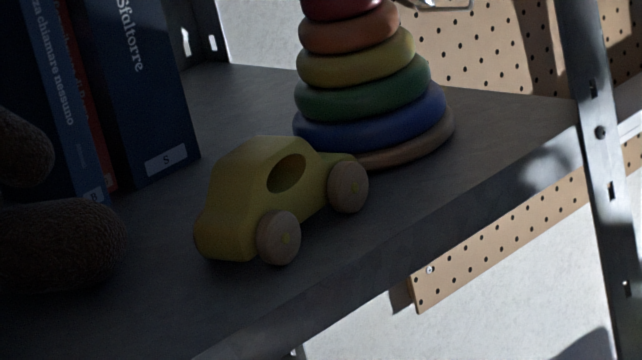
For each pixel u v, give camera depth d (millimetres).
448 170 1057
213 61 1422
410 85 1081
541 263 1803
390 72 1079
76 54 1129
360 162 1076
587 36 1079
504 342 1776
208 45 1420
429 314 1689
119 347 917
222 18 1458
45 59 1088
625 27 1822
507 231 1724
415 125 1080
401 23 1581
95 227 978
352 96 1072
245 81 1344
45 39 1087
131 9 1132
